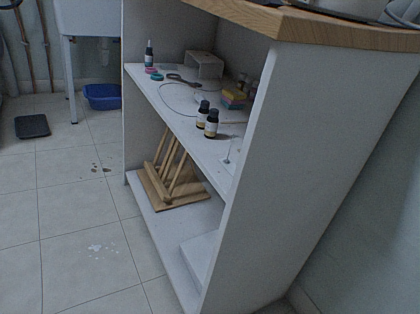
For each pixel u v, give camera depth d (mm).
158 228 1033
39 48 1830
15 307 812
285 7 412
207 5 412
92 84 1981
